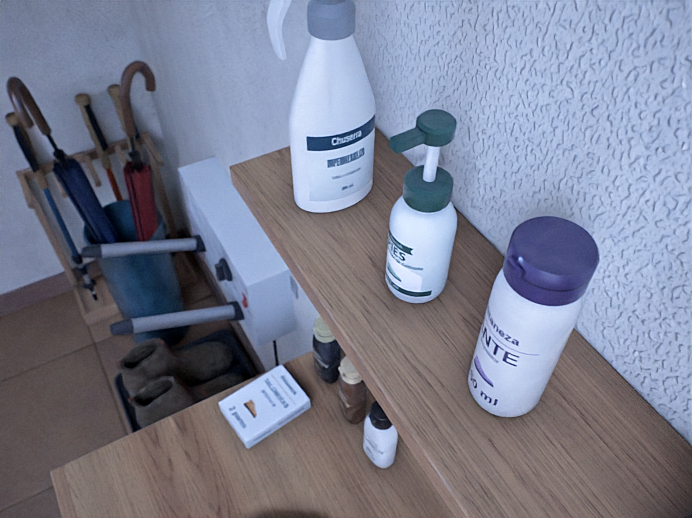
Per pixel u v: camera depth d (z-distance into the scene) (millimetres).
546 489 372
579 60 360
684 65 303
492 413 401
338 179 502
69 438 1740
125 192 1955
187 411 847
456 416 403
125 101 1352
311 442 817
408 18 497
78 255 1895
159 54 1457
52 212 1872
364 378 440
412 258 425
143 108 1795
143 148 1883
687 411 386
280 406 828
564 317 323
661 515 362
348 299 467
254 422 812
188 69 1250
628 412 406
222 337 1929
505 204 474
